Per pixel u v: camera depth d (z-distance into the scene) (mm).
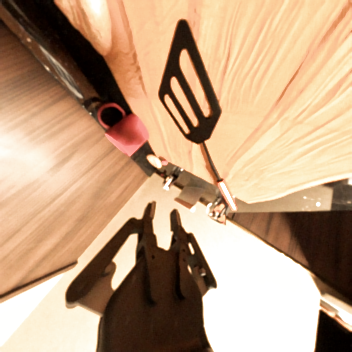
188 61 88
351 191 93
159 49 94
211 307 346
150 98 152
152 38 91
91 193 323
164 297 60
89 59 166
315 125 73
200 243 436
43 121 171
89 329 365
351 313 265
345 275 327
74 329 370
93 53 150
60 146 205
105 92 212
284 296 334
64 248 348
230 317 330
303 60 57
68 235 334
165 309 56
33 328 388
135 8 81
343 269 333
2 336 361
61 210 273
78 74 170
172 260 83
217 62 78
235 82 81
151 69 115
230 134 120
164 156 322
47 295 430
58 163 216
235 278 371
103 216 431
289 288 340
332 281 325
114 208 467
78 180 269
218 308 343
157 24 81
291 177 117
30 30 122
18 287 284
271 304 330
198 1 62
